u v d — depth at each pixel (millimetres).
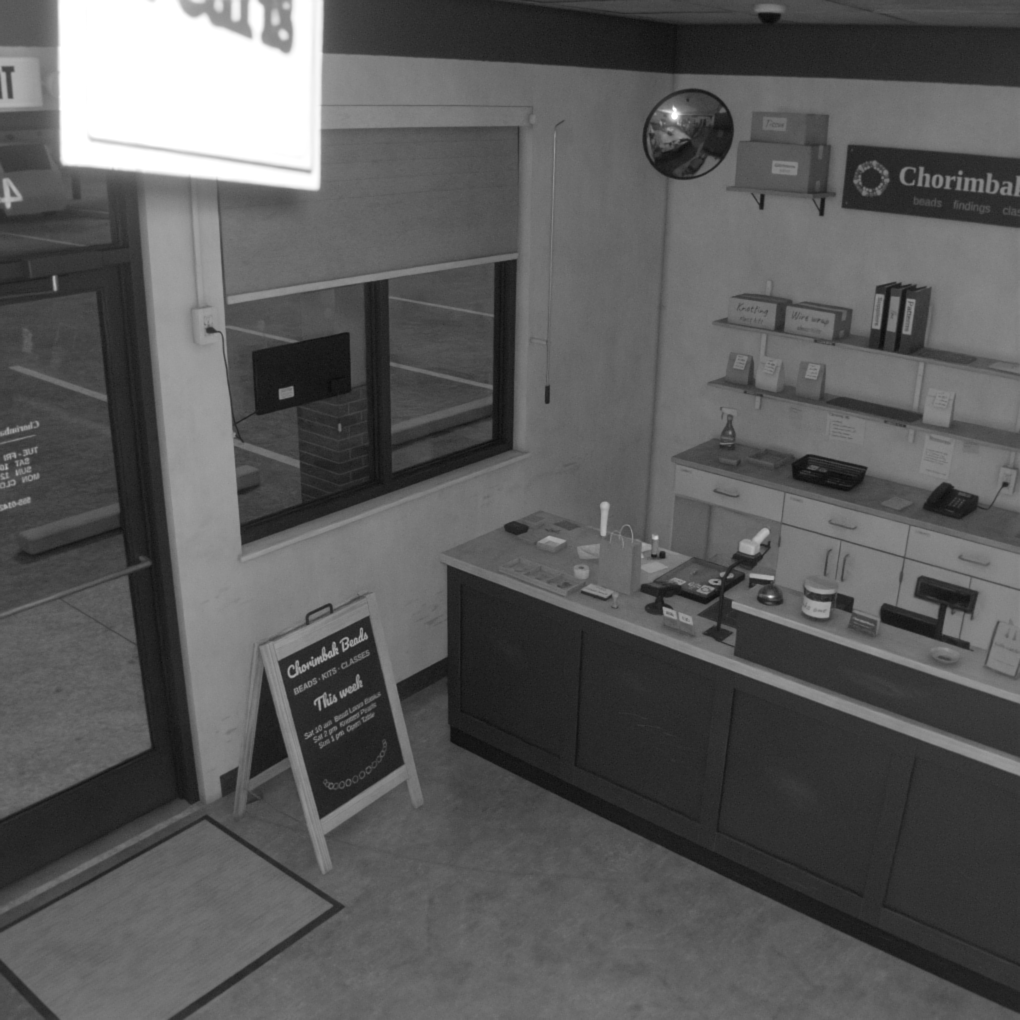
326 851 3862
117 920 3573
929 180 4792
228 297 3753
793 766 3563
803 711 3466
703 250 5659
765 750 3620
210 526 3905
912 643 3235
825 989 3368
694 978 3418
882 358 5190
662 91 5431
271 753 4105
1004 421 4886
